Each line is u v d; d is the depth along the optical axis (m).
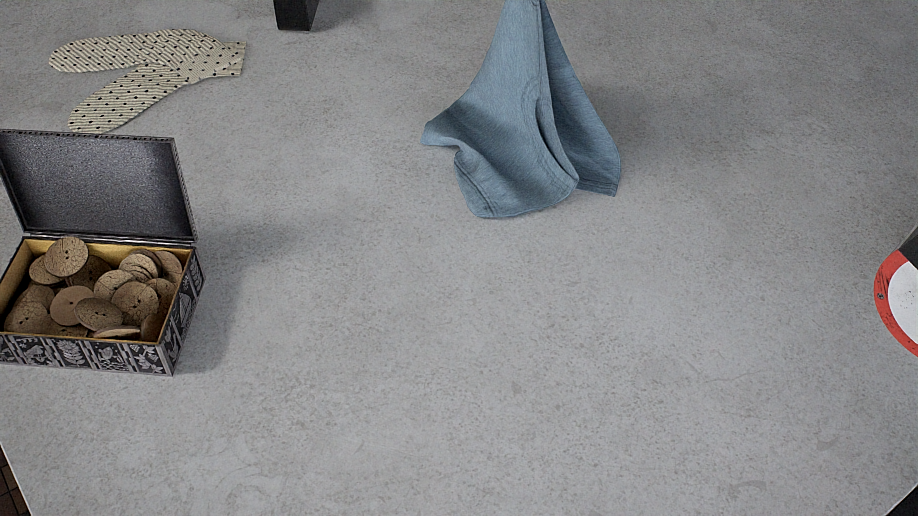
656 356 0.770
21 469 0.686
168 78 1.022
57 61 1.042
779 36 1.108
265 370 0.754
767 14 1.141
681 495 0.681
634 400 0.739
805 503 0.677
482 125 0.961
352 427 0.717
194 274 0.791
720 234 0.871
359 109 0.994
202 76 1.021
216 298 0.806
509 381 0.750
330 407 0.730
